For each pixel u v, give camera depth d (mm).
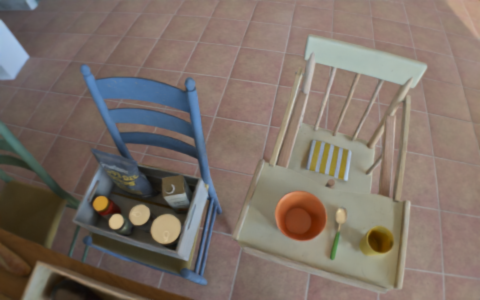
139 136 1003
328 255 650
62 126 1829
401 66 723
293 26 2280
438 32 2246
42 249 662
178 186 876
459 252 1313
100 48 2243
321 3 2460
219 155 1668
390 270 622
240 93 1908
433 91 1883
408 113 787
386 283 608
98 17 2502
